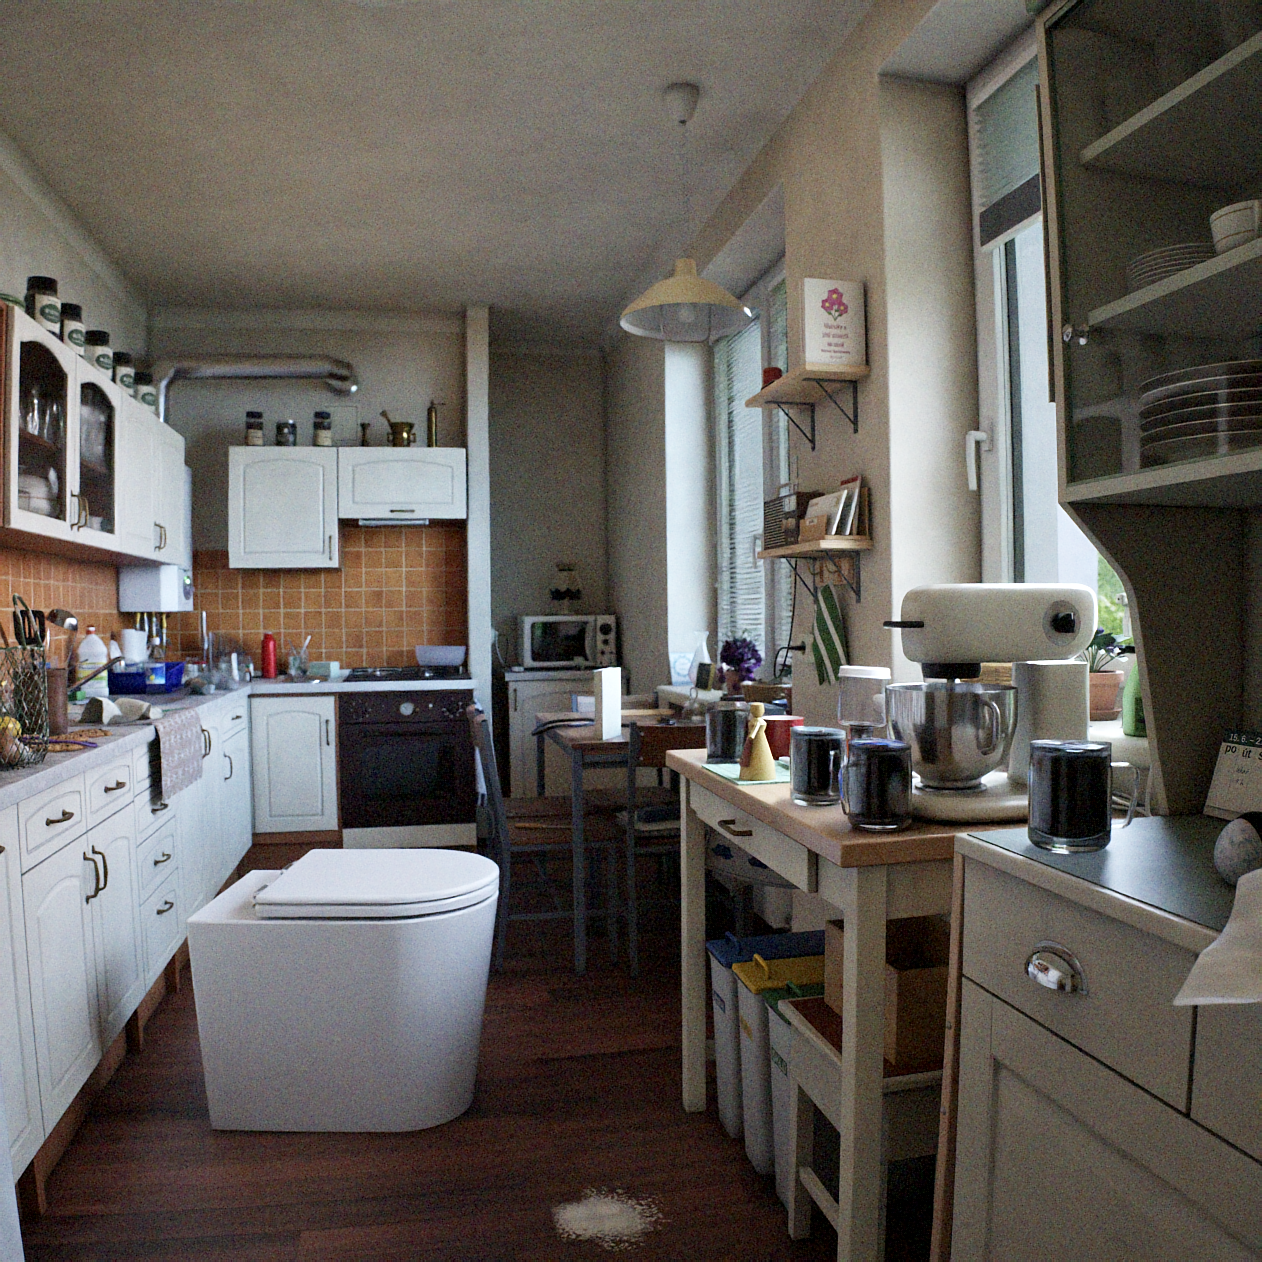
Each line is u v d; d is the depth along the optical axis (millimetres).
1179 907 866
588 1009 2903
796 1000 1767
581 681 5194
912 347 2348
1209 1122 800
